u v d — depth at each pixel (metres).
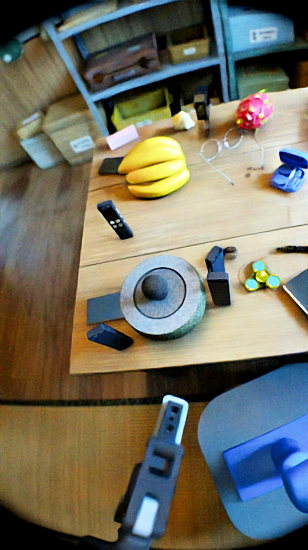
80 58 1.538
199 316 0.403
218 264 0.417
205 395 1.062
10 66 1.494
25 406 1.248
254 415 0.734
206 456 0.719
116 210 0.519
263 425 0.716
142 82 1.396
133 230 0.613
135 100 1.795
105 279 0.574
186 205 0.602
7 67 1.495
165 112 1.639
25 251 1.737
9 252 1.782
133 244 0.595
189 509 0.889
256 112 0.595
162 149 0.580
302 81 1.432
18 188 2.108
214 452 0.718
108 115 1.903
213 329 0.464
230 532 0.814
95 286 0.573
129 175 0.618
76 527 0.939
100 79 1.375
